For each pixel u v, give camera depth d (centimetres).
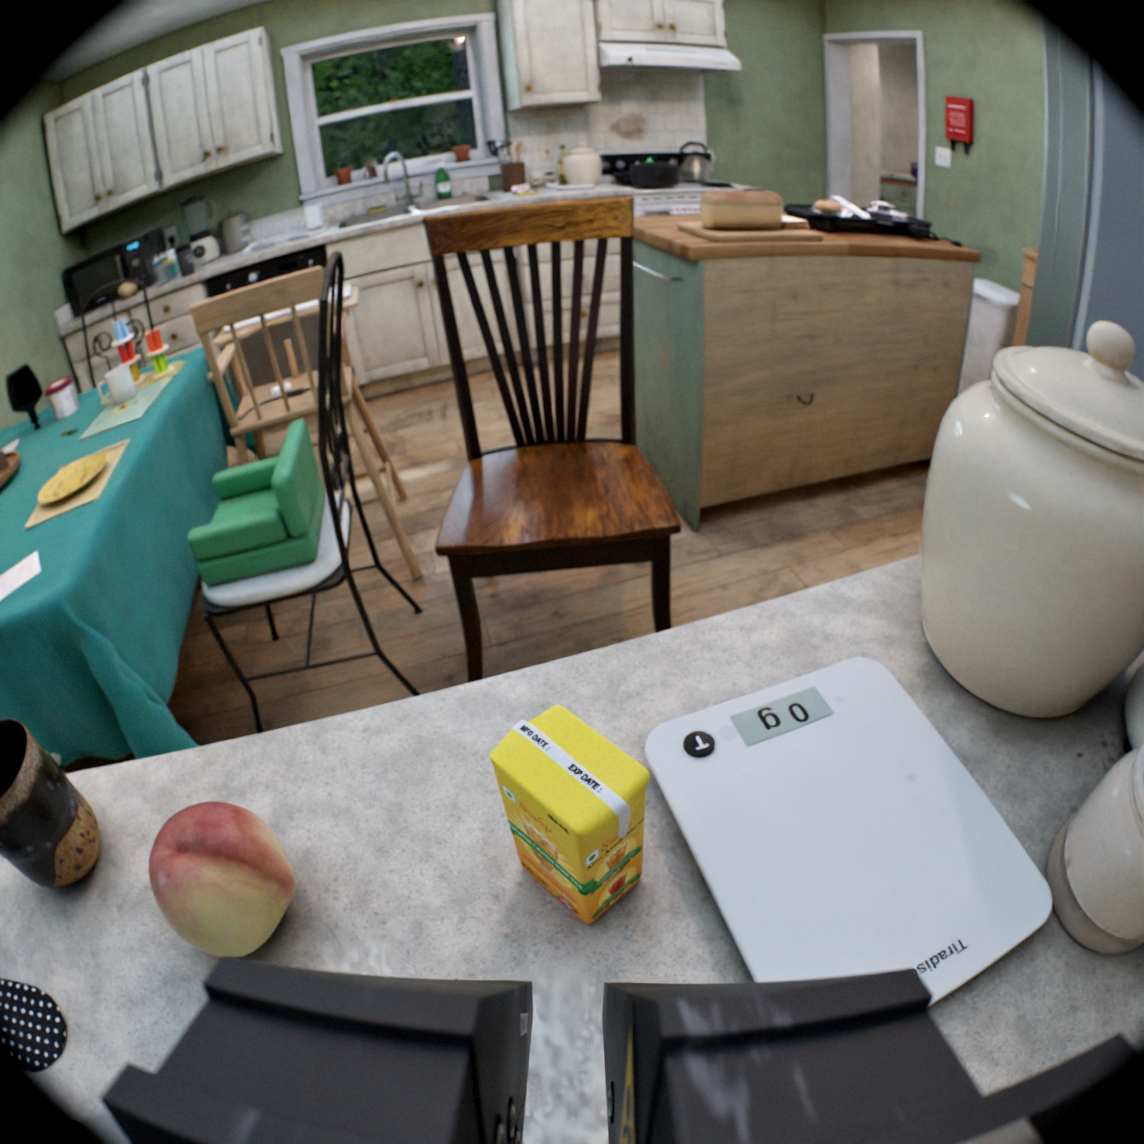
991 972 24.4
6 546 99.7
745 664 43.5
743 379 181.6
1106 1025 19.4
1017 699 35.7
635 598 188.4
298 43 232.5
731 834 31.9
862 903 27.7
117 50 186.0
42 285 211.0
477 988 6.8
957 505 33.9
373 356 303.9
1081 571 27.3
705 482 200.0
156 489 129.9
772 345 177.2
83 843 30.2
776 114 327.9
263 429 309.1
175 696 167.9
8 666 83.6
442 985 6.8
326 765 39.1
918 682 40.6
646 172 285.9
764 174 353.8
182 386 156.7
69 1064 20.6
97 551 95.7
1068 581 28.1
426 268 284.6
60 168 200.5
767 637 45.3
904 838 30.1
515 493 153.3
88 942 27.5
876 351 188.1
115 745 100.8
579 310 154.4
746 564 196.6
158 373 167.3
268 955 28.7
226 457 191.6
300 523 127.2
